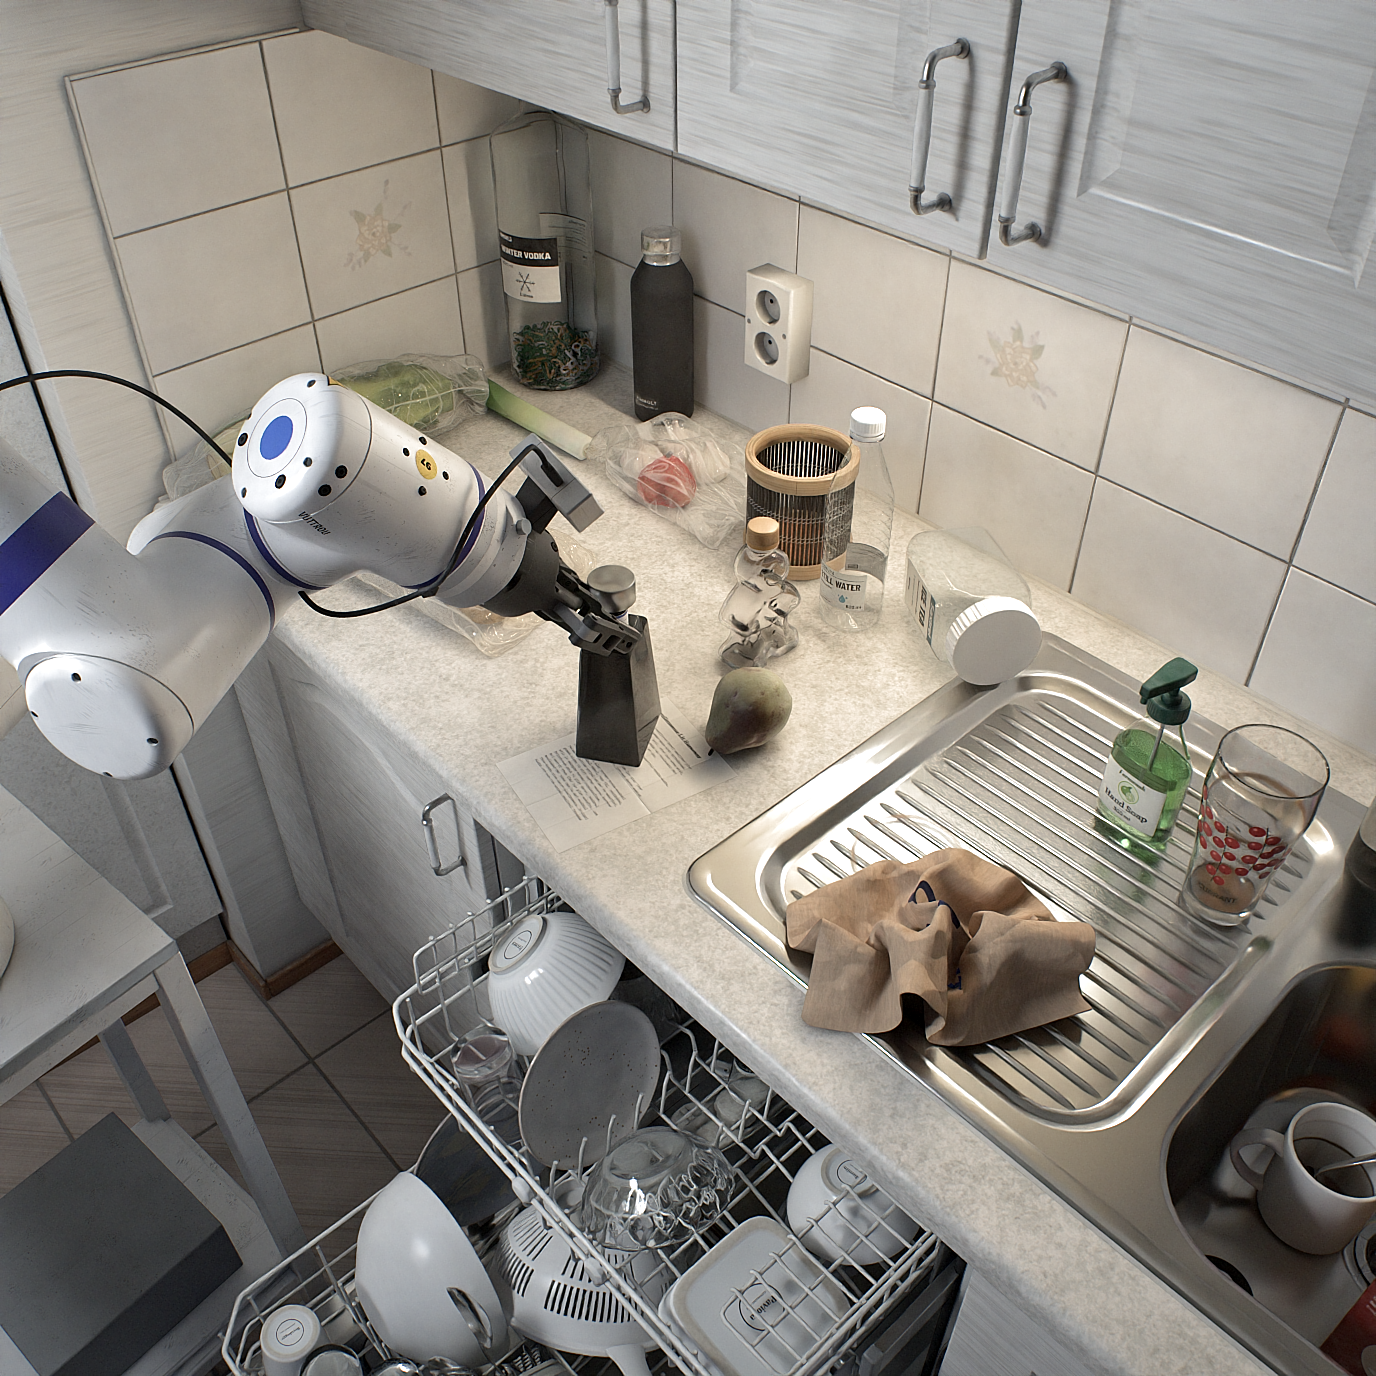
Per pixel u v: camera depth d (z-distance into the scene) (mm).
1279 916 1021
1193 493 1168
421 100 1462
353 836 1567
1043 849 1079
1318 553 1100
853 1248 1013
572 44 1026
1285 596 1144
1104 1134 863
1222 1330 761
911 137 829
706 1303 996
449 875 1367
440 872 1277
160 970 1101
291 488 765
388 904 1589
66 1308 1331
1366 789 1121
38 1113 1863
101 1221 1407
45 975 1070
